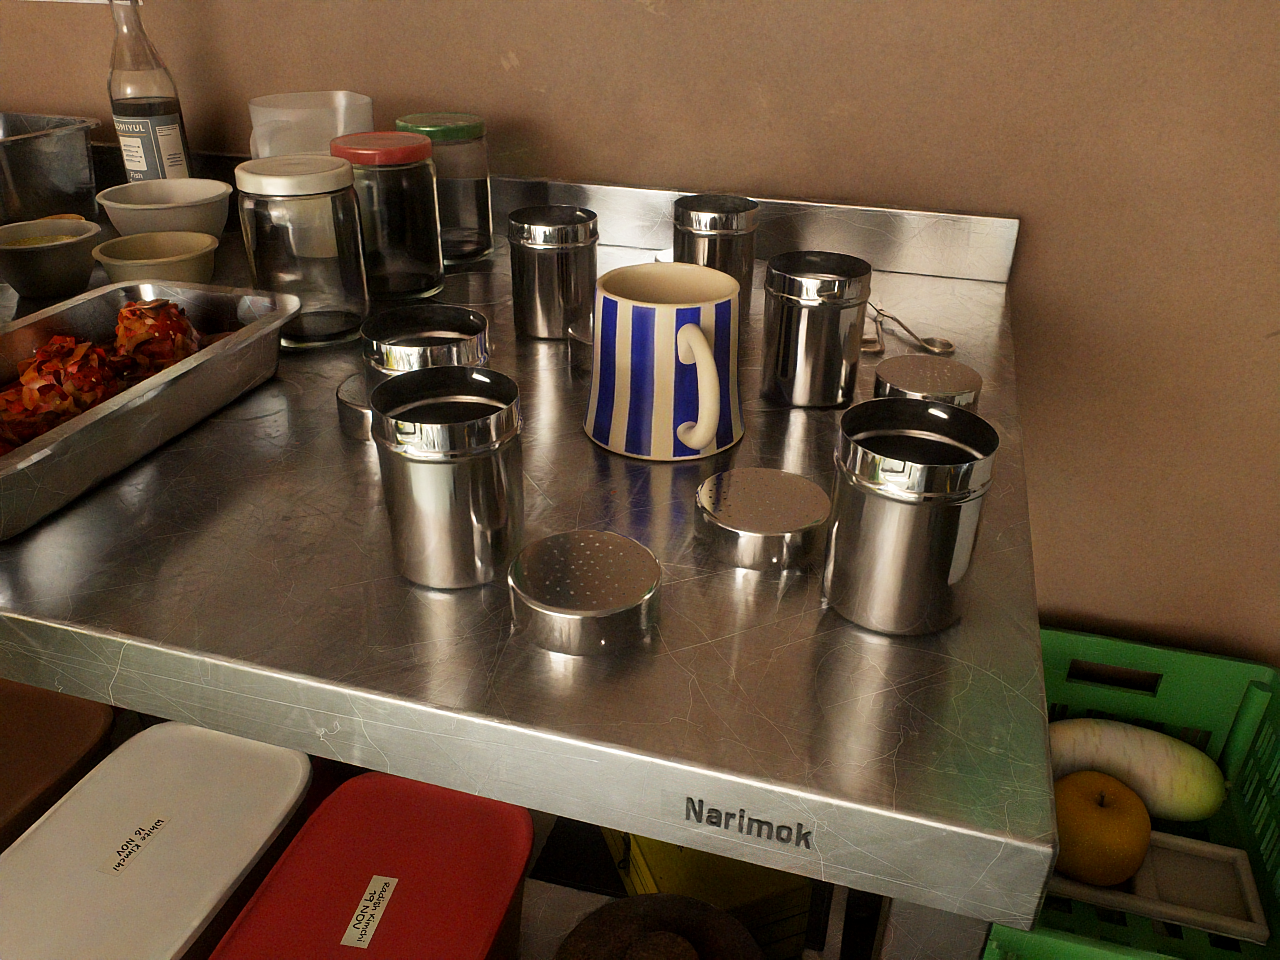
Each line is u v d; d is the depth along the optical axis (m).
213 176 1.109
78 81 1.146
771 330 0.657
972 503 0.419
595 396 0.608
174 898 0.918
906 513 0.416
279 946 0.876
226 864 0.952
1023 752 0.385
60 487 0.525
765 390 0.680
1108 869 0.911
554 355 0.744
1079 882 0.935
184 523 0.525
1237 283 0.897
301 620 0.453
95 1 1.091
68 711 1.135
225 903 0.937
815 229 0.946
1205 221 0.882
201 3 1.059
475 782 0.416
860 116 0.923
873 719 0.400
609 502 0.551
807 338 0.642
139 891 0.924
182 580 0.479
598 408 0.606
